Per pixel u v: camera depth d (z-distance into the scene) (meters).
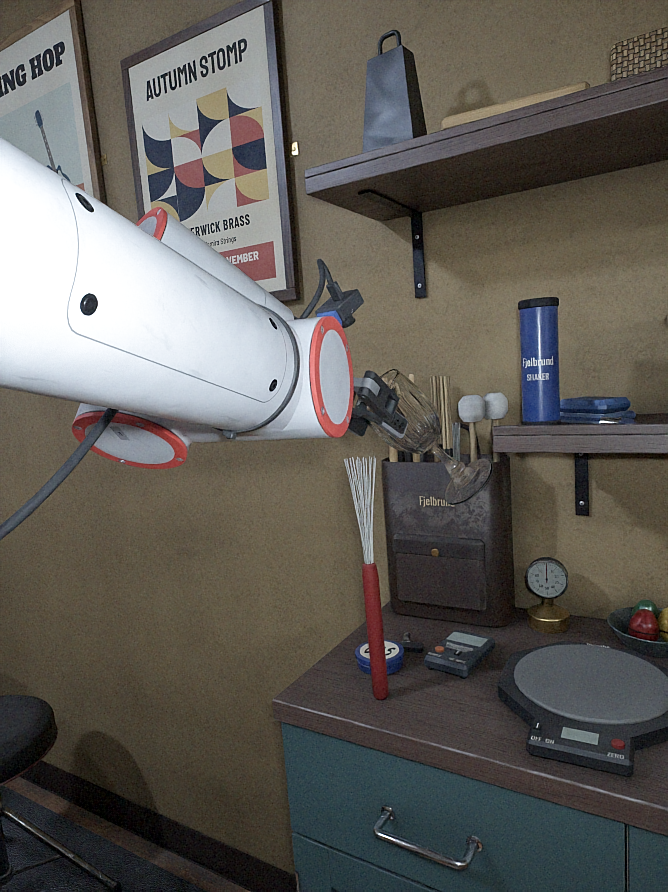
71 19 1.326
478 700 0.761
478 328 0.993
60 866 1.633
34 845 1.715
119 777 1.744
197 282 0.252
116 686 1.678
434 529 0.976
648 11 0.806
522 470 0.994
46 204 0.173
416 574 0.988
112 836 1.735
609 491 0.930
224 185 1.189
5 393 1.722
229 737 1.472
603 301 0.891
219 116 1.169
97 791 1.809
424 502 0.976
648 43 0.640
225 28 1.129
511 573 0.970
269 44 1.085
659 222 0.839
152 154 1.272
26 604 1.849
